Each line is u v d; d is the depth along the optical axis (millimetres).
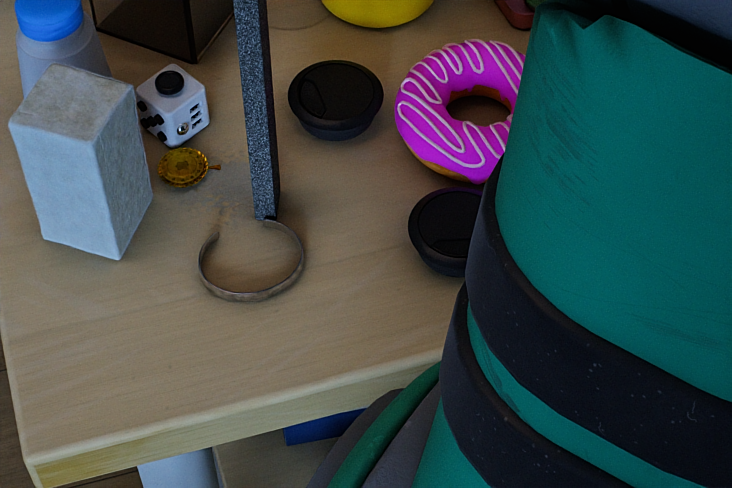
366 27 919
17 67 896
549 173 176
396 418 267
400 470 252
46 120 729
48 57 789
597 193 169
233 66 897
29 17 772
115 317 781
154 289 793
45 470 738
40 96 740
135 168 789
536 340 187
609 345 180
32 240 813
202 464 871
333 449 280
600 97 162
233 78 891
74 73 751
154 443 750
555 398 189
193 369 761
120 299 788
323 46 908
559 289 182
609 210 169
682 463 183
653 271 170
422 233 794
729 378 173
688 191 160
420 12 916
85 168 739
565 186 174
